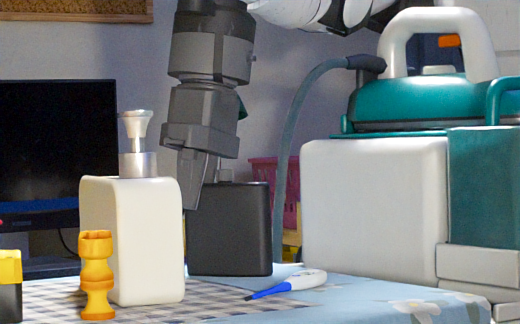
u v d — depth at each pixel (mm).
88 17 2831
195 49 1128
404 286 1031
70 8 2813
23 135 2597
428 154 1110
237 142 1186
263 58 3109
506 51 1444
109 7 2865
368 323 904
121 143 2904
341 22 1359
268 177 2920
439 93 1213
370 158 1186
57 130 2641
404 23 1291
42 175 2624
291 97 3157
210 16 1125
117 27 2891
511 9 1423
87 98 2680
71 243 2843
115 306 969
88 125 2683
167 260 951
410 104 1240
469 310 956
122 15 2877
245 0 1155
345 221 1230
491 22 1443
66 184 2656
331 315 895
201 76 1136
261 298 983
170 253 951
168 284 952
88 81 2681
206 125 1119
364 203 1199
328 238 1260
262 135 3114
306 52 3178
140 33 2923
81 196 1091
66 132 2654
